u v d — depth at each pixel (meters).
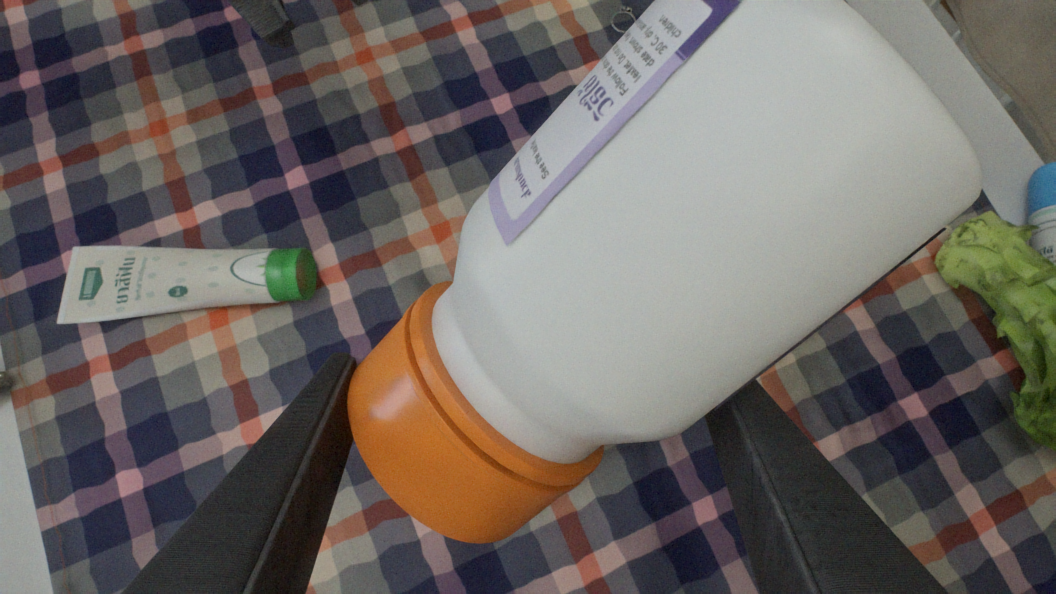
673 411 0.106
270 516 0.099
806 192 0.086
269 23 0.101
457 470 0.116
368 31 0.543
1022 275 0.432
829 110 0.082
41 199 0.487
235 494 0.103
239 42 0.536
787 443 0.111
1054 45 0.494
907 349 0.473
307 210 0.491
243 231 0.484
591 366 0.100
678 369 0.100
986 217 0.465
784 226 0.088
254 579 0.089
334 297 0.471
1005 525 0.437
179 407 0.443
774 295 0.094
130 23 0.539
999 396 0.465
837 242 0.090
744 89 0.085
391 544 0.421
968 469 0.448
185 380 0.449
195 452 0.434
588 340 0.099
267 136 0.510
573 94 0.108
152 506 0.423
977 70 1.225
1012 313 0.441
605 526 0.429
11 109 0.510
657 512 0.433
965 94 0.546
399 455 0.119
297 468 0.109
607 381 0.101
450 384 0.115
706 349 0.098
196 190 0.493
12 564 0.409
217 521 0.098
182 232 0.483
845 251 0.091
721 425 0.129
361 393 0.128
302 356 0.457
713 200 0.089
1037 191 0.492
